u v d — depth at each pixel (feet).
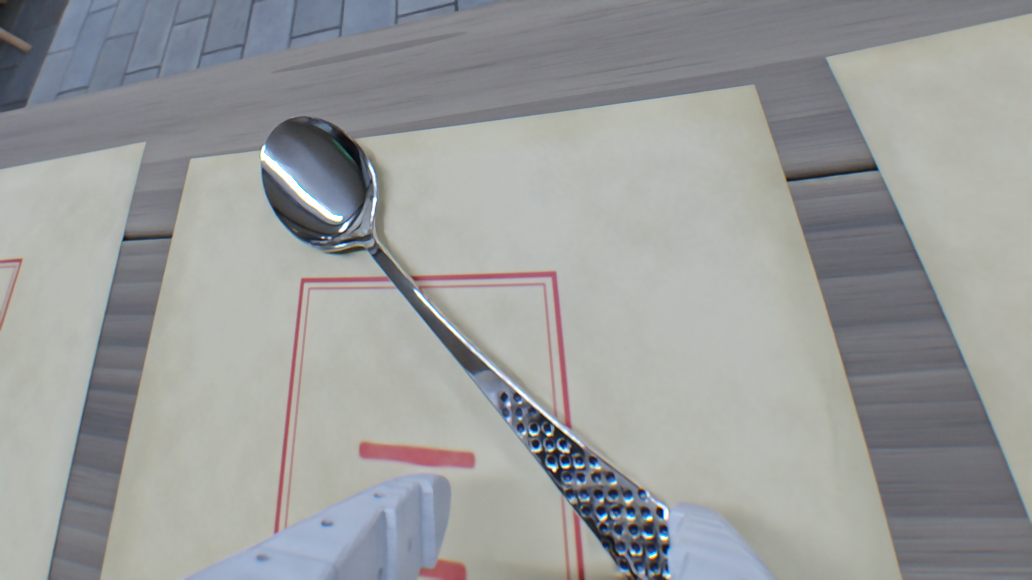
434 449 0.344
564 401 0.330
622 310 0.344
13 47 6.195
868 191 0.323
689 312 0.328
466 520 0.317
